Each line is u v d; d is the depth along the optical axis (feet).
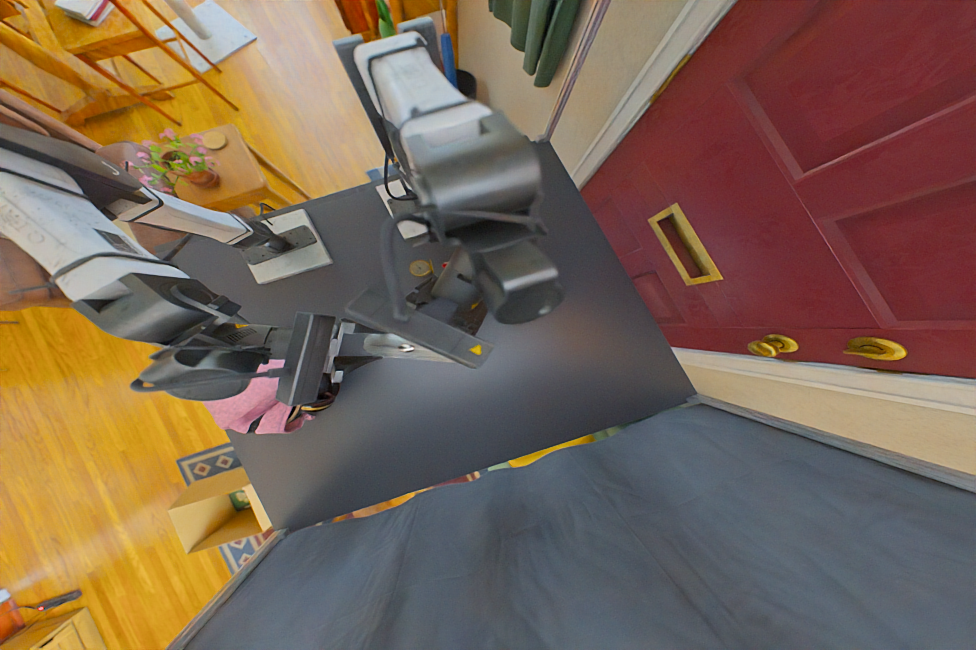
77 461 4.925
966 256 1.109
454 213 0.495
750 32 1.328
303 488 2.083
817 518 1.050
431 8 3.157
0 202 0.654
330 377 1.969
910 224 1.194
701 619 0.871
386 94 0.632
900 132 1.105
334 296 2.162
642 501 1.413
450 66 3.558
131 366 5.020
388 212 2.201
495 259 0.514
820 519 1.043
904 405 1.503
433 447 2.105
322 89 5.323
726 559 1.039
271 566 1.749
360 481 2.089
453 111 0.505
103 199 0.934
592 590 1.075
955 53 0.932
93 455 4.932
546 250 2.192
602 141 2.433
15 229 0.663
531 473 1.970
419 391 2.127
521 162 0.453
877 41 1.049
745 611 0.870
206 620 1.456
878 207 1.262
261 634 1.319
